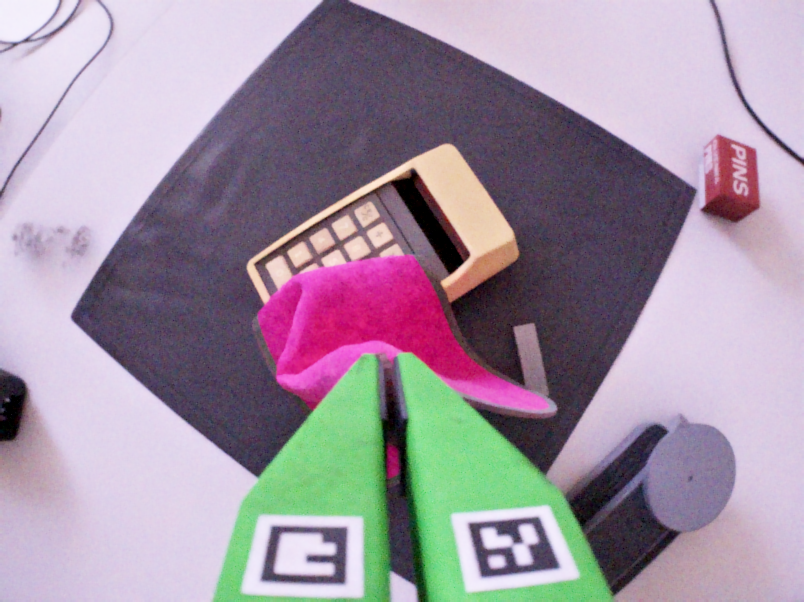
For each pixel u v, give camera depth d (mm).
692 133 304
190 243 301
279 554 54
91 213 311
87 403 285
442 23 328
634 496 237
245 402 281
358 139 310
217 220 303
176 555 264
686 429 232
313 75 321
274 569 51
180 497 272
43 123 352
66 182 317
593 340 279
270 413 279
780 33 322
